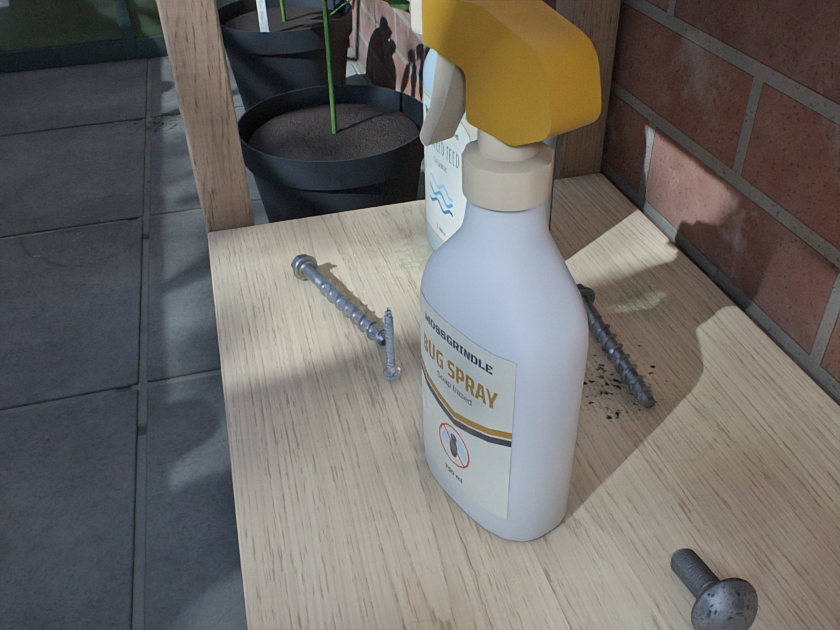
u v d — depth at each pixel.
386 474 0.430
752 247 0.532
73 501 0.802
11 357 0.992
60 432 0.883
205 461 0.843
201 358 0.981
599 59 0.653
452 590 0.372
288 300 0.565
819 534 0.392
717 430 0.451
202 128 0.598
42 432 0.883
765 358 0.501
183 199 1.321
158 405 0.916
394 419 0.465
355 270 0.594
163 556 0.747
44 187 1.369
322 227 0.647
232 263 0.606
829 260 0.463
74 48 1.852
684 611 0.360
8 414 0.908
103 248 1.199
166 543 0.759
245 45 1.354
